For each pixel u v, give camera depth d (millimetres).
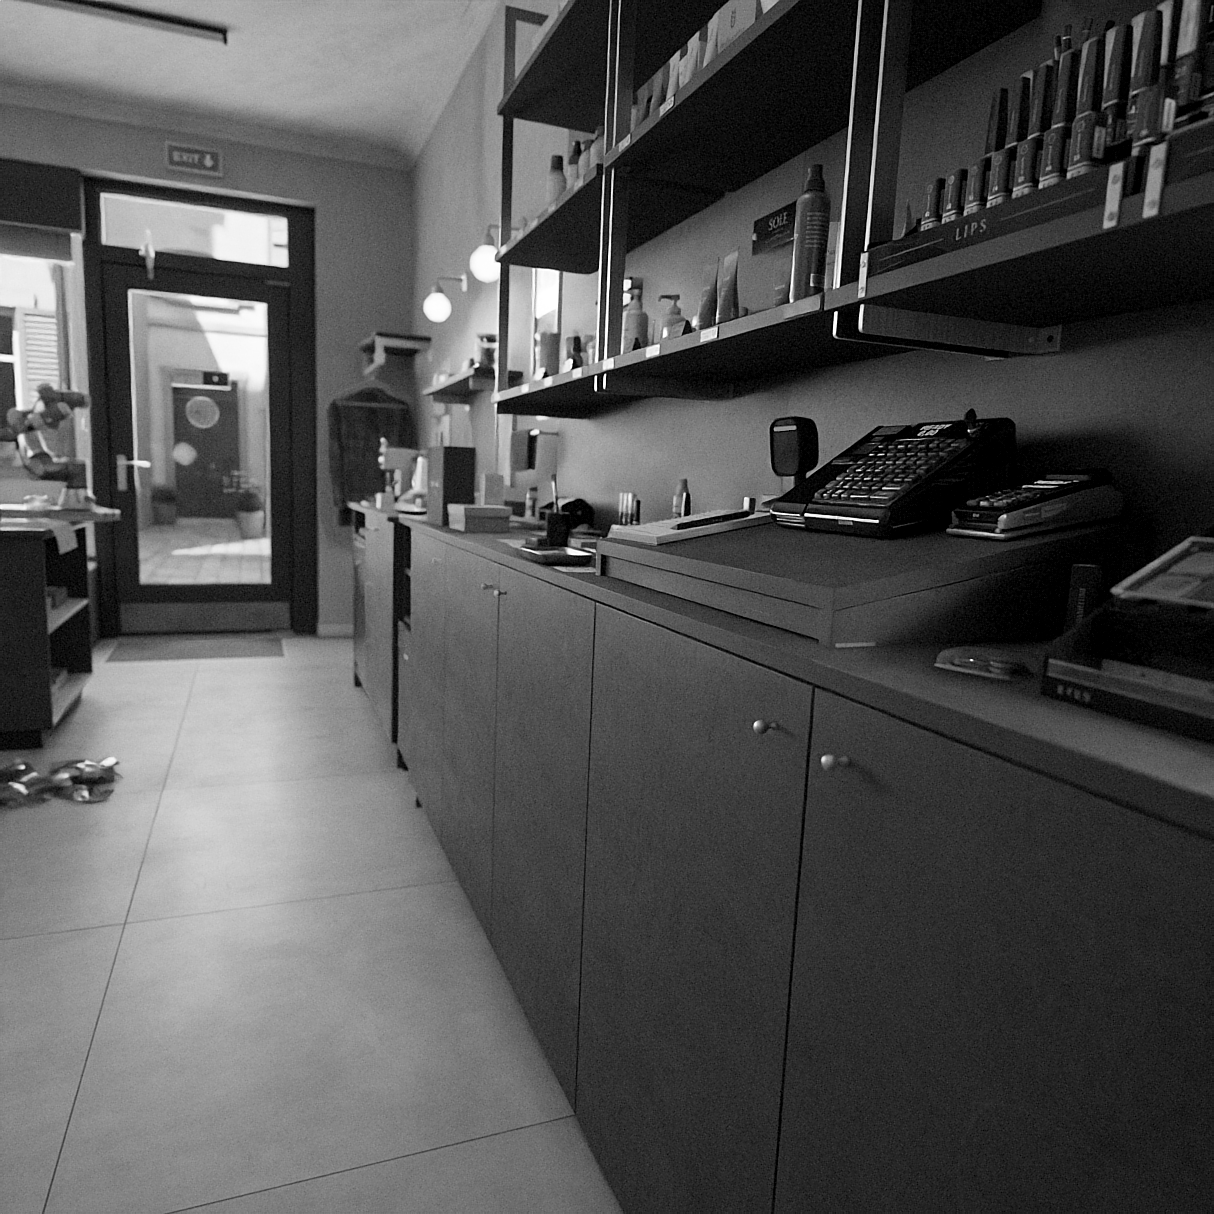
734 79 1254
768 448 1633
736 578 951
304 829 2556
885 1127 665
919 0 1035
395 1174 1310
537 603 1466
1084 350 1010
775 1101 808
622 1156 1157
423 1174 1312
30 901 2075
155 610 5270
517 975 1619
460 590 2017
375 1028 1653
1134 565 926
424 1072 1537
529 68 2053
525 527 2511
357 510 4160
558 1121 1432
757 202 1654
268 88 4418
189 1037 1605
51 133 4620
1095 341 996
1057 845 517
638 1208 1110
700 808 936
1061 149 749
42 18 3810
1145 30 741
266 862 2332
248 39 3921
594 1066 1249
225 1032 1623
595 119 2327
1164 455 923
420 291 5066
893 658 760
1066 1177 515
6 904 2057
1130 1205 477
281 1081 1500
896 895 649
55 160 4644
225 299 5162
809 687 747
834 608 793
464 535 2134
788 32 1119
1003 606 867
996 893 561
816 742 739
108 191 4866
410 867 2337
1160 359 925
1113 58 769
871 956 677
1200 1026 440
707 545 1136
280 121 4830
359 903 2130
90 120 4673
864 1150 689
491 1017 1701
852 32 1113
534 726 1493
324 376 5293
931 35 1112
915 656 774
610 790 1175
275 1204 1248
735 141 1478
